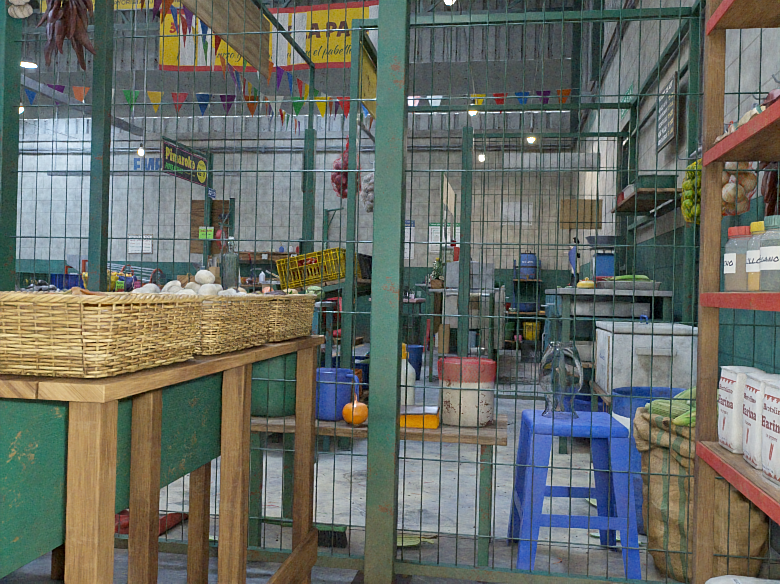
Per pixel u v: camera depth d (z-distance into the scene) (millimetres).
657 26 4606
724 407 1672
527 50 11080
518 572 1956
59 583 1989
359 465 3412
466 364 2184
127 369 1001
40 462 1166
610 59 6840
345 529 2321
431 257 11198
